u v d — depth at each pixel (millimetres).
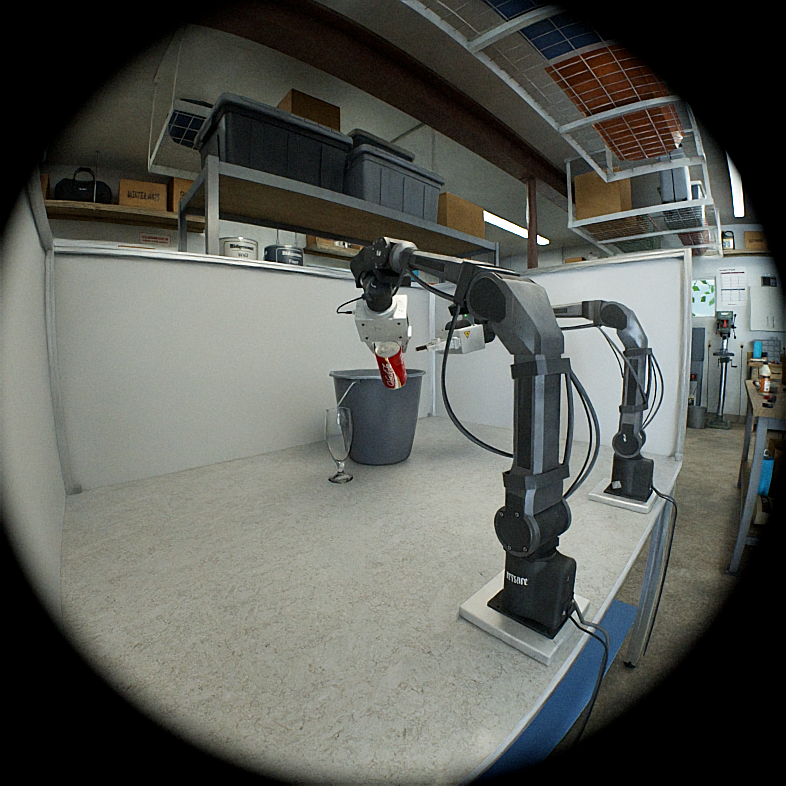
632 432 733
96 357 869
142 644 388
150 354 960
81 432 853
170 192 3137
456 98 2226
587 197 3029
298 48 1504
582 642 408
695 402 4918
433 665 379
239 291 1119
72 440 838
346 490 891
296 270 1225
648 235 3278
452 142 2887
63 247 782
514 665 371
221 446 1111
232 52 1758
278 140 1314
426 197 1880
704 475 2774
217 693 333
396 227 1901
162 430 992
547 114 1575
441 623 447
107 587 491
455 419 478
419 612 469
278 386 1230
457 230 2107
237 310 1119
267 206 1545
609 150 2160
